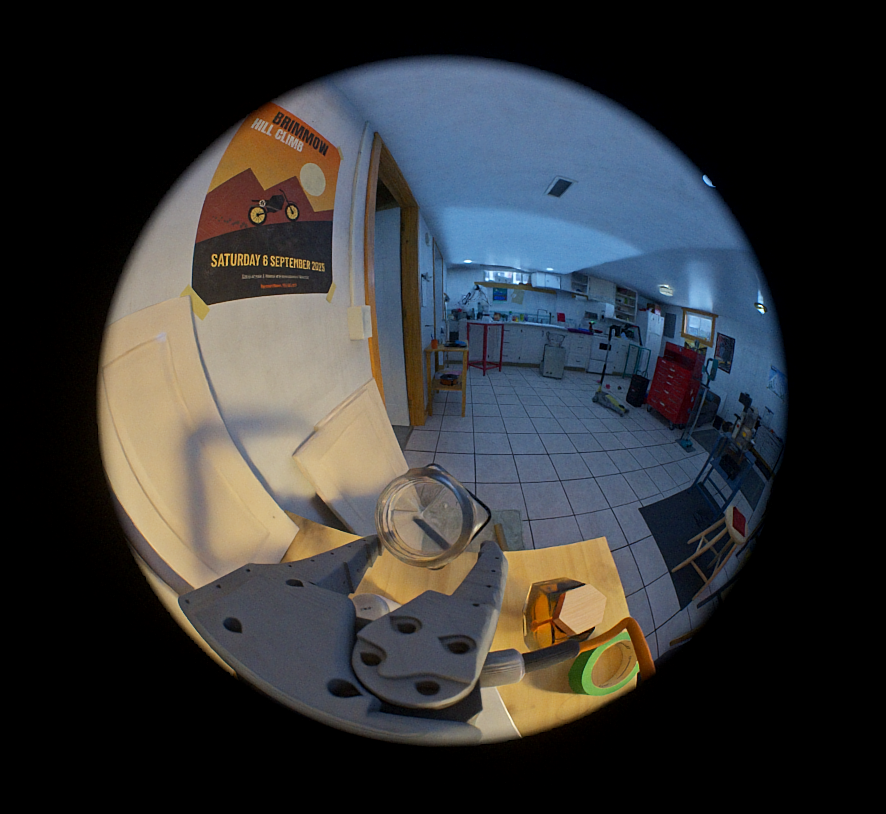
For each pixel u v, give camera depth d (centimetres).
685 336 237.9
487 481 132.6
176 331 8.9
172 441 8.5
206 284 12.8
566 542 81.6
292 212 24.4
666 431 157.2
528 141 34.4
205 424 14.4
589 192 60.7
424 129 33.3
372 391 79.0
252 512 18.6
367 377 79.5
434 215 139.2
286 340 35.6
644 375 313.6
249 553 14.9
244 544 14.8
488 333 375.9
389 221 120.4
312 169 21.2
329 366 53.6
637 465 122.1
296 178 19.0
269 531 20.3
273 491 31.0
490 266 369.9
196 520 8.8
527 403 244.2
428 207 122.8
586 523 89.3
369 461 64.1
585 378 343.2
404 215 120.4
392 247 130.7
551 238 162.8
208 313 15.1
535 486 124.2
